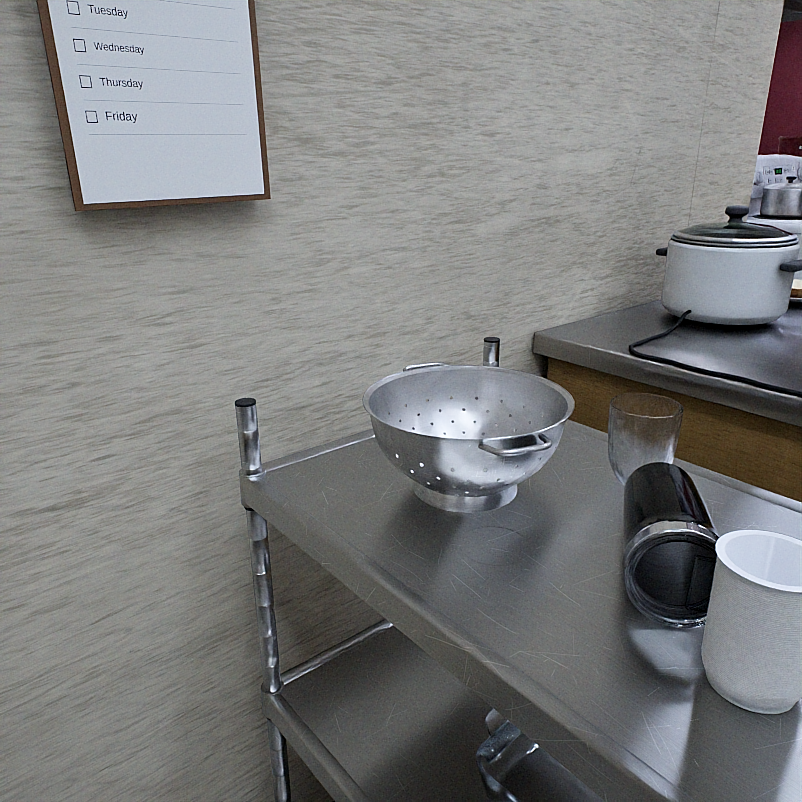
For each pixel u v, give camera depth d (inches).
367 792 32.30
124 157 28.71
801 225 108.69
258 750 44.28
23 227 28.13
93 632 34.86
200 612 38.60
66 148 27.35
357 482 32.87
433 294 43.23
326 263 37.65
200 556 37.61
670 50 51.62
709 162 59.14
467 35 39.53
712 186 60.49
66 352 30.44
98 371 31.53
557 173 47.45
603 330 50.25
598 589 24.82
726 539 19.92
